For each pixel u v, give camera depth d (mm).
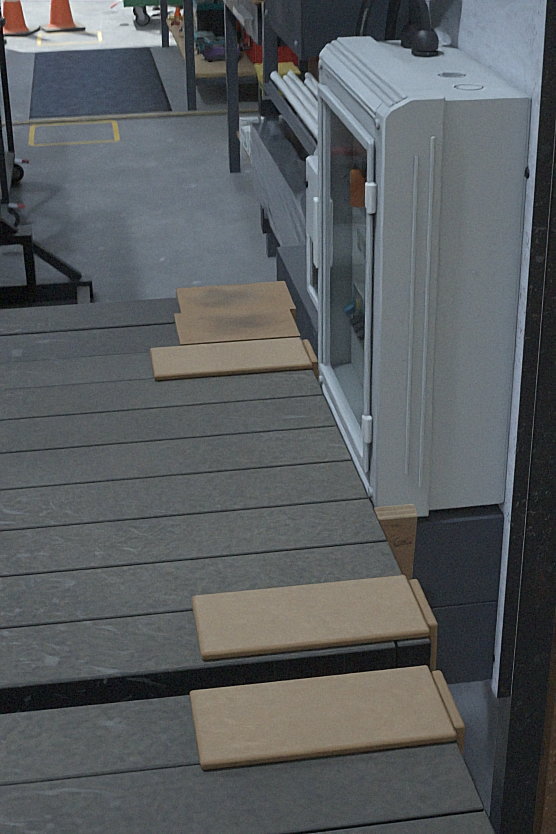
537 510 1274
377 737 351
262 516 463
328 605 407
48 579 428
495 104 1112
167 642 396
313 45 1438
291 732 353
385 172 1118
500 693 1367
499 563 1316
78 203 5157
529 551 1294
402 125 1102
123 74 7445
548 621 1336
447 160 1127
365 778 340
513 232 1165
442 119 1105
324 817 328
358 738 350
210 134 6139
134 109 6629
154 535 452
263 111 3811
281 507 469
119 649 393
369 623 398
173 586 424
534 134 1117
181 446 513
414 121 1102
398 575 428
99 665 386
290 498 475
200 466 498
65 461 503
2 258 4570
